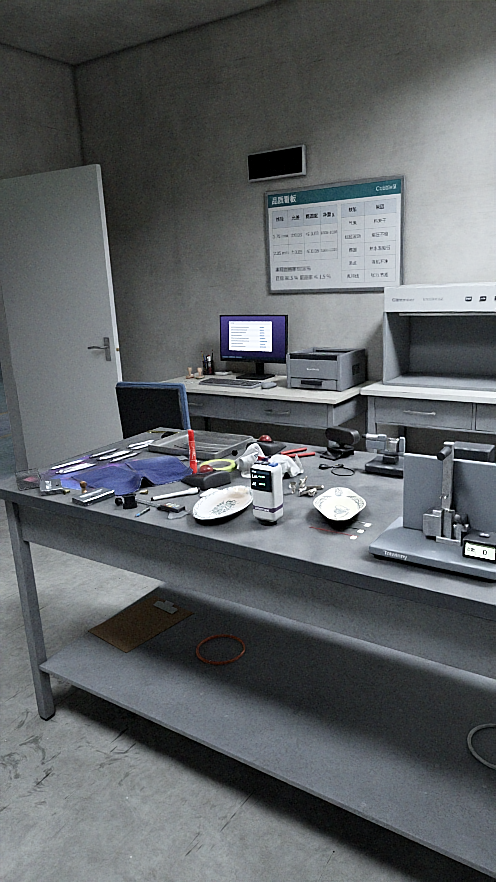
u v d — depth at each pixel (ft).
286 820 5.588
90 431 14.156
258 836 5.443
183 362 15.814
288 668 6.543
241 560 4.877
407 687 6.161
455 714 5.762
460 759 5.238
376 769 5.176
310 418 11.878
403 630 4.232
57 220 13.088
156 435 7.960
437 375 11.843
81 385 13.935
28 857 5.350
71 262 13.188
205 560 5.090
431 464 4.335
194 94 13.790
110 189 15.741
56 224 13.128
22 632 8.797
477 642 3.958
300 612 4.682
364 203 12.276
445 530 4.306
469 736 5.466
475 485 4.202
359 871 5.085
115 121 15.142
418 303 10.745
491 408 10.134
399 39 11.257
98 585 10.041
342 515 5.018
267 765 5.273
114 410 13.644
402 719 5.731
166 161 14.620
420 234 11.884
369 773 5.139
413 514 4.501
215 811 5.717
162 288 15.604
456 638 4.031
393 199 11.953
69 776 6.202
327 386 12.165
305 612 4.656
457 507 4.308
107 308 13.027
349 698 6.044
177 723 5.819
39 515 6.187
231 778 6.082
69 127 15.531
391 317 11.342
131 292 16.193
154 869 5.187
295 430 14.484
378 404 11.192
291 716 5.838
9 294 14.318
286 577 4.673
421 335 12.128
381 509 5.191
